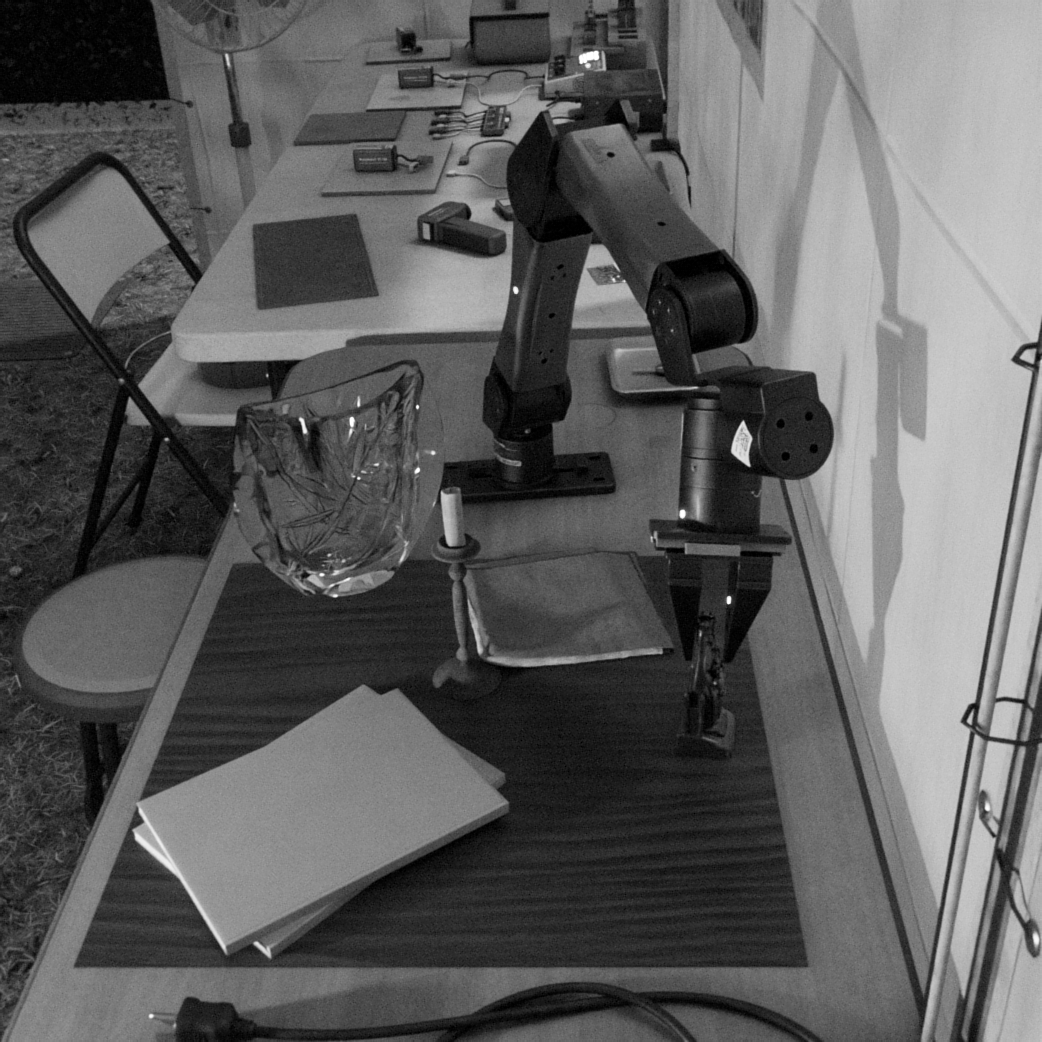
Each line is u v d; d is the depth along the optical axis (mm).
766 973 874
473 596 1225
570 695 1126
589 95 2540
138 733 1112
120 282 4063
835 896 927
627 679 1140
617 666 1156
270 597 1272
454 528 1062
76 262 2244
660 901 929
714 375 970
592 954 893
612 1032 841
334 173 2403
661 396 1583
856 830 979
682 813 1001
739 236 2044
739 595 980
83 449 3121
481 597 1223
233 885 935
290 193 2344
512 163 1151
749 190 1925
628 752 1062
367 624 1227
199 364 2362
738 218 2057
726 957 885
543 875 955
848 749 1054
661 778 1034
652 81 2610
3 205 4788
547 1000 864
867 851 961
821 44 1311
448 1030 840
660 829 988
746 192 1954
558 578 1248
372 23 3406
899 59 981
